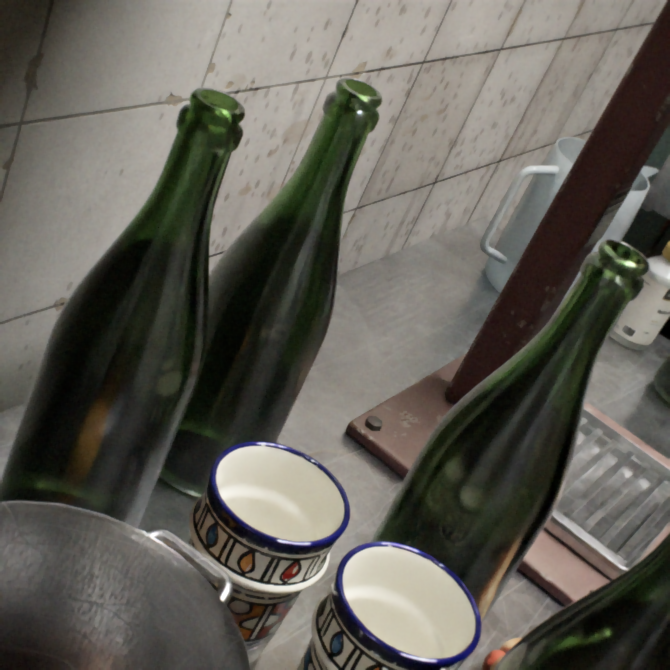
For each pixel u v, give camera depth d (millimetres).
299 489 702
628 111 853
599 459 989
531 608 847
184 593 543
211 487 643
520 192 1491
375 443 917
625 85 849
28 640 574
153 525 769
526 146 1398
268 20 799
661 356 1259
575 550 896
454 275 1230
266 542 627
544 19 1197
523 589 860
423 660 597
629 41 1465
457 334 1130
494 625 817
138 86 729
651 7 1452
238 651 516
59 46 653
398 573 670
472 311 1180
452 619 656
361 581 669
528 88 1282
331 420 937
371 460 915
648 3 1433
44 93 666
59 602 565
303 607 761
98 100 707
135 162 776
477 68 1136
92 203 765
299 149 946
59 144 703
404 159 1129
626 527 950
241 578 642
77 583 560
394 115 1050
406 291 1162
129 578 554
